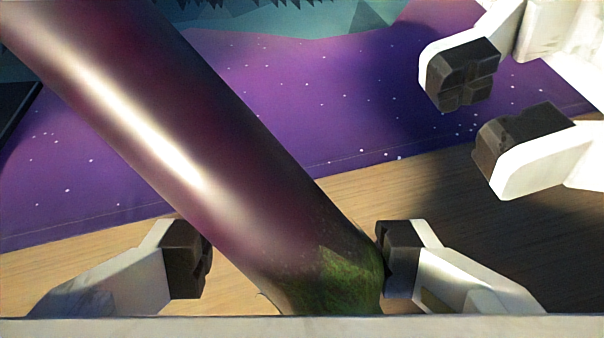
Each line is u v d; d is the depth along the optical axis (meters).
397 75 0.250
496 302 0.071
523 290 0.074
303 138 0.215
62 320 0.056
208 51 0.278
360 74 0.253
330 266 0.082
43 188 0.199
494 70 0.100
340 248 0.085
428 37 0.279
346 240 0.088
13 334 0.052
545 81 0.240
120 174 0.203
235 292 0.160
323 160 0.204
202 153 0.088
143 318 0.056
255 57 0.270
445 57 0.100
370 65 0.259
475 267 0.082
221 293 0.160
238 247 0.087
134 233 0.180
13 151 0.218
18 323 0.055
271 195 0.086
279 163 0.092
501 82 0.241
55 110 0.240
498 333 0.054
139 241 0.177
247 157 0.089
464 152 0.206
